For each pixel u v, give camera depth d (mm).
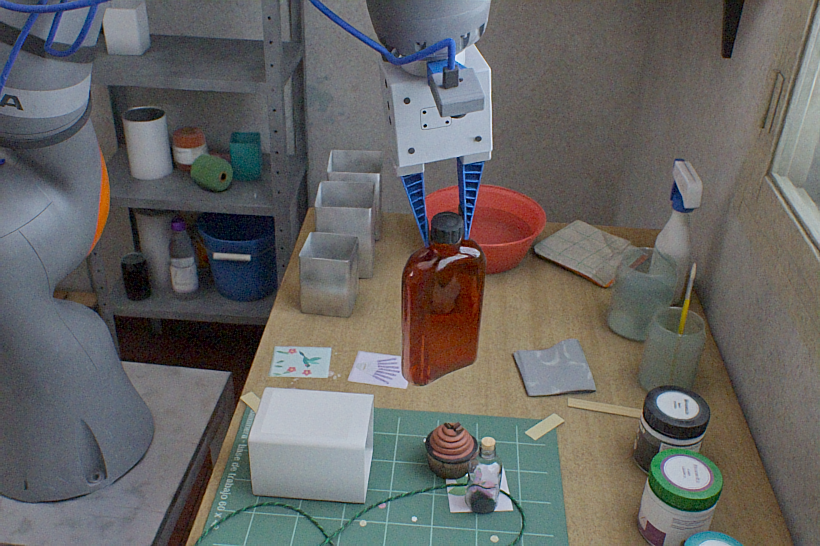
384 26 685
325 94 2166
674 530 953
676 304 1411
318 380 1216
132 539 1102
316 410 1016
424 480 1056
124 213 2395
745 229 1236
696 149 1555
